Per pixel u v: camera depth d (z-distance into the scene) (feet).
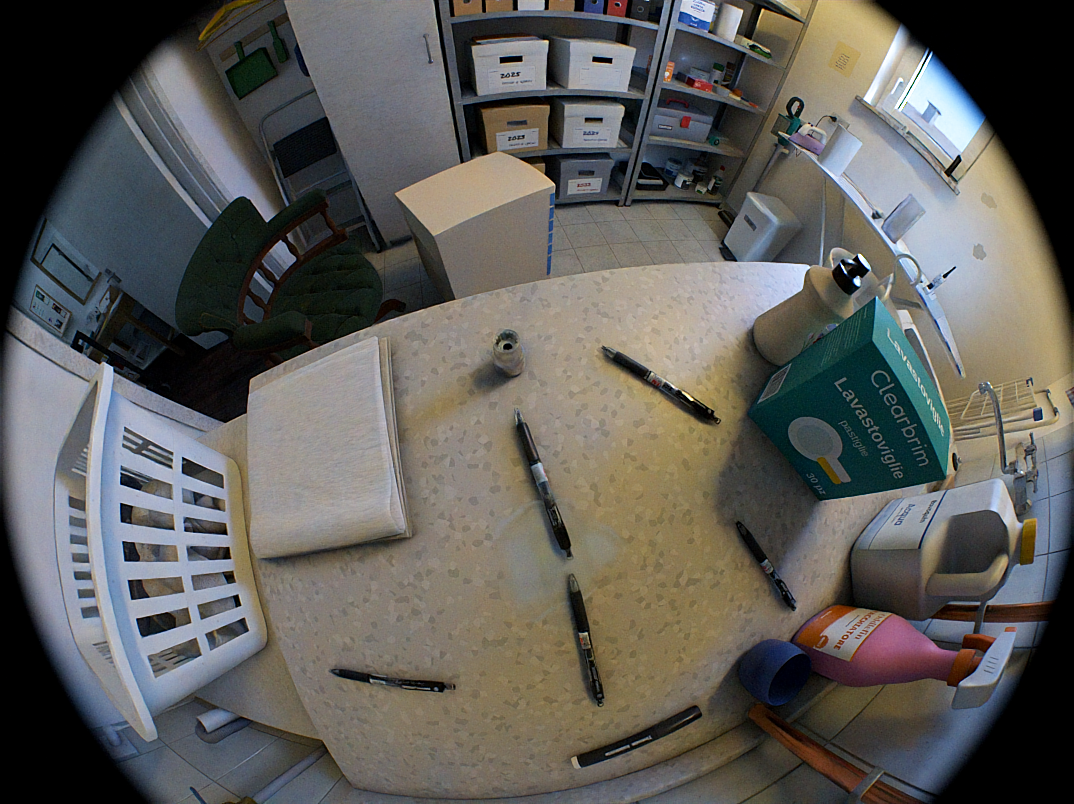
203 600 0.573
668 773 0.564
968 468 0.914
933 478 0.378
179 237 1.856
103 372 0.269
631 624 0.801
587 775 0.633
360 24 0.923
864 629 0.496
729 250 5.012
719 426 0.960
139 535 0.373
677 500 0.898
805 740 0.372
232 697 0.701
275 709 0.737
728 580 0.829
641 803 0.485
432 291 4.566
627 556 0.856
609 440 0.944
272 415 0.884
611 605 0.817
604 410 0.969
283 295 2.872
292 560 0.819
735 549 0.855
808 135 2.054
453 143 3.230
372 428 0.875
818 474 0.824
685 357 1.024
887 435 0.495
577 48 1.979
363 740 0.640
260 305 2.597
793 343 0.870
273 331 1.809
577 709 0.721
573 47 1.961
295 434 0.870
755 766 0.445
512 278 4.099
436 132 2.961
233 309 1.993
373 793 0.535
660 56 2.039
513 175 2.991
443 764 0.636
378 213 3.990
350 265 2.919
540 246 3.820
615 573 0.843
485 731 0.692
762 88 2.430
